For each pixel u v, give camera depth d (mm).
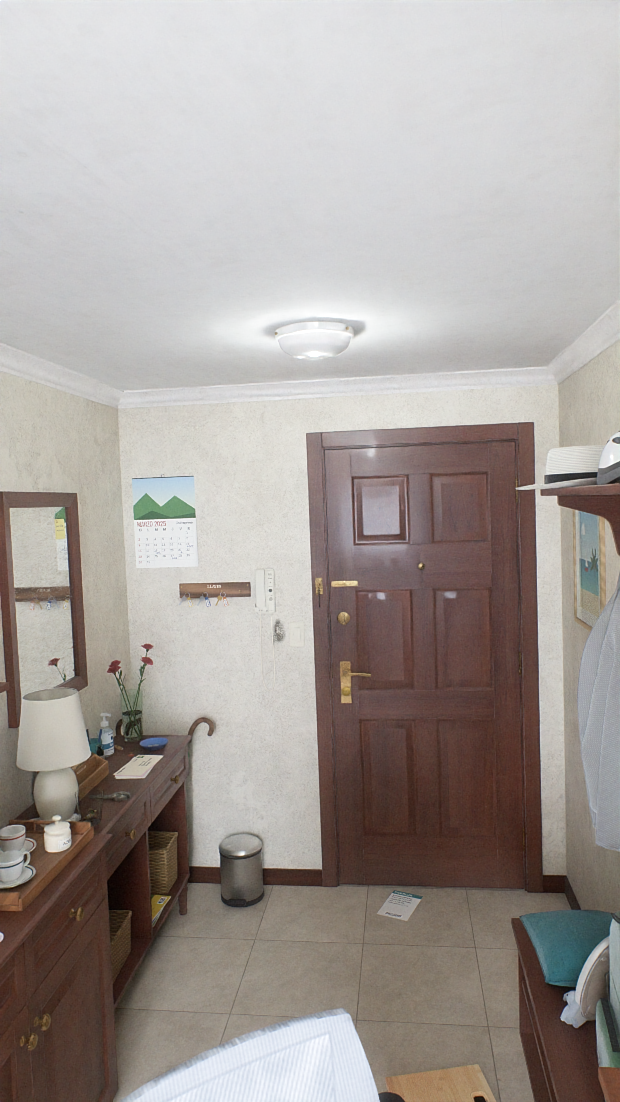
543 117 1075
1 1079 1605
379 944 3027
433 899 3351
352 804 3469
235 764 3523
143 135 1084
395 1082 2275
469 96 1011
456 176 1262
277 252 1611
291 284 1850
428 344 2633
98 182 1234
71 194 1277
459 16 842
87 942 2037
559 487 2198
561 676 3313
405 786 3437
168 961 2966
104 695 3236
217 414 3426
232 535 3454
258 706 3491
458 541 3336
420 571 3361
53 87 953
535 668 3309
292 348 2302
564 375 3073
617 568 2419
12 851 1925
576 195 1362
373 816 3464
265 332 2356
